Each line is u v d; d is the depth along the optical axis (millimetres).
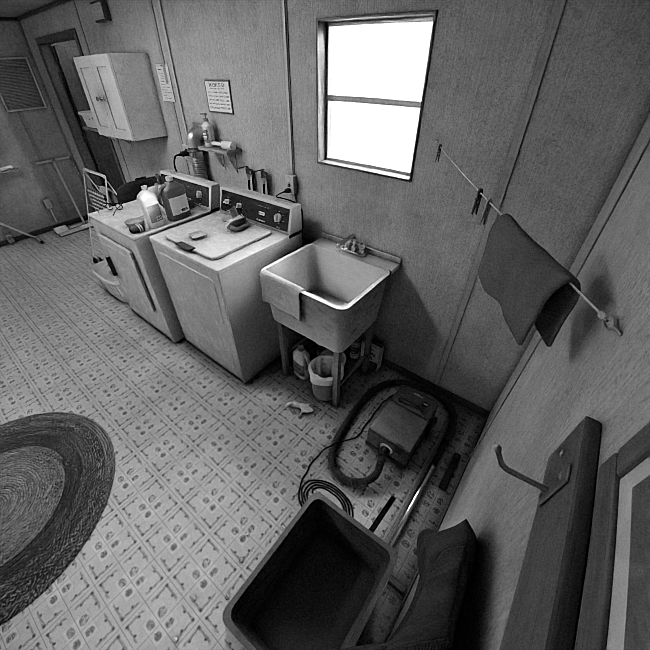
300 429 1950
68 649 1154
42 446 1815
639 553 154
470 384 1976
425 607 373
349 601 1100
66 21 2670
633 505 179
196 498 1624
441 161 1435
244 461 1786
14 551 1397
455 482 1703
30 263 3531
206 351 2327
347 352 2474
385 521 1553
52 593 1290
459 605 385
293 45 1572
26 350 2441
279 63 1669
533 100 1125
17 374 2247
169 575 1364
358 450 1847
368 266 1841
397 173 1651
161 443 1860
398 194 1643
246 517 1560
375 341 2258
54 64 3341
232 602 894
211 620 1248
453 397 2109
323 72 1592
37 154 3811
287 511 1585
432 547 504
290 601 1098
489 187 1369
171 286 2108
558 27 991
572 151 1135
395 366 2305
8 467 1707
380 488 1679
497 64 1139
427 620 346
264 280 1739
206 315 1987
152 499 1614
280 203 1929
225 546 1459
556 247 1324
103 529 1496
